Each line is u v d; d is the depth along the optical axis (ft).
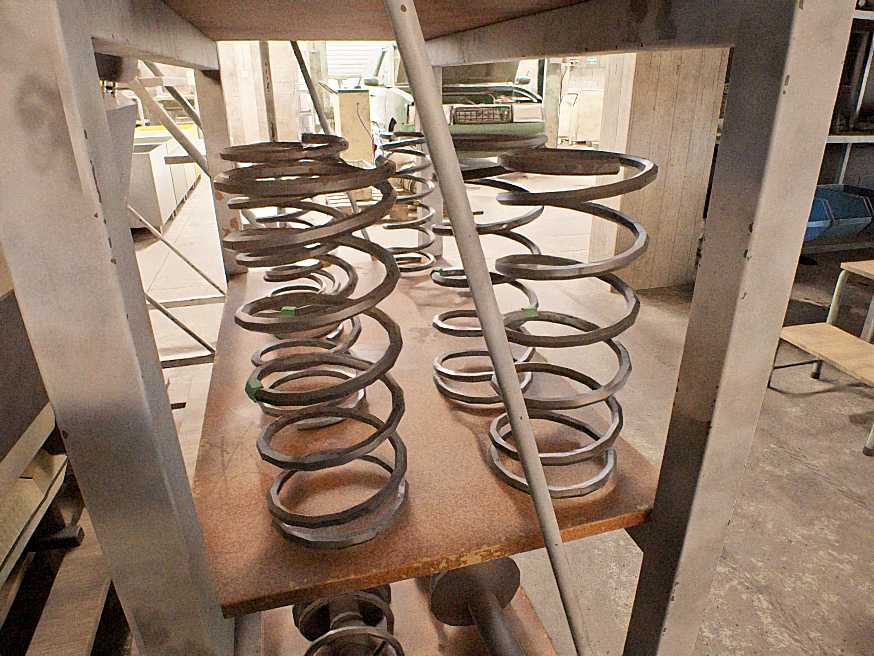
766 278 1.329
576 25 1.919
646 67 8.052
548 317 2.009
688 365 1.539
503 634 2.804
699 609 1.810
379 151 28.095
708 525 1.642
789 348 7.440
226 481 1.940
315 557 1.628
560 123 29.108
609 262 1.509
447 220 14.274
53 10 0.768
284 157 1.795
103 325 0.954
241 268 4.044
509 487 1.906
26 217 0.858
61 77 0.801
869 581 3.926
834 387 6.479
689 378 1.541
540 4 1.948
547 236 12.783
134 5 1.294
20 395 2.750
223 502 1.842
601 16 1.770
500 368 1.293
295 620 3.006
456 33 3.116
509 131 19.291
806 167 1.236
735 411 1.480
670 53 8.067
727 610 3.753
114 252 0.932
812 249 10.317
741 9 1.210
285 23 2.490
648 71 8.084
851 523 4.465
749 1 1.186
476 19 2.441
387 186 1.470
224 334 3.071
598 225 9.502
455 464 2.023
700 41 1.377
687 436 1.576
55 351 0.948
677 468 1.636
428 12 2.174
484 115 19.319
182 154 5.537
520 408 1.349
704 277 1.438
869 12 8.711
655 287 9.653
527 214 2.103
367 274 3.991
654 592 1.820
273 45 30.148
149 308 7.698
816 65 1.141
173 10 1.899
